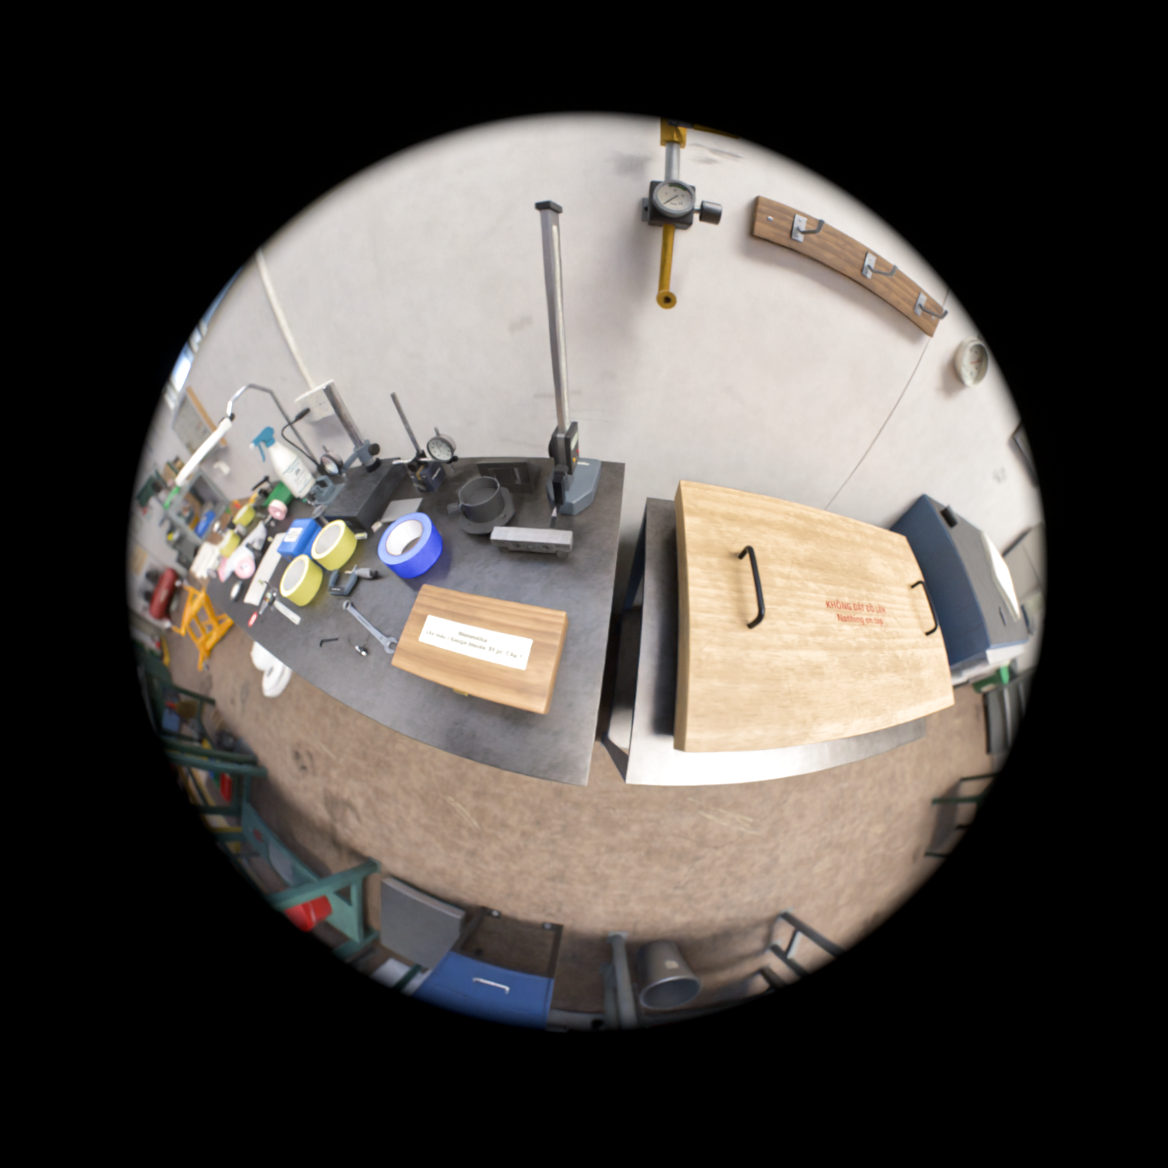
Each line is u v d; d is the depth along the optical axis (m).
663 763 0.329
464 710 0.327
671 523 0.552
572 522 0.491
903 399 0.248
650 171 0.102
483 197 0.140
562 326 0.259
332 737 0.922
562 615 0.362
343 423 0.417
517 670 0.324
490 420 0.523
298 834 0.549
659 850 0.743
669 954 0.366
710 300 0.266
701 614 0.333
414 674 0.350
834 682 0.270
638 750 0.341
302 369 0.334
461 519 0.474
